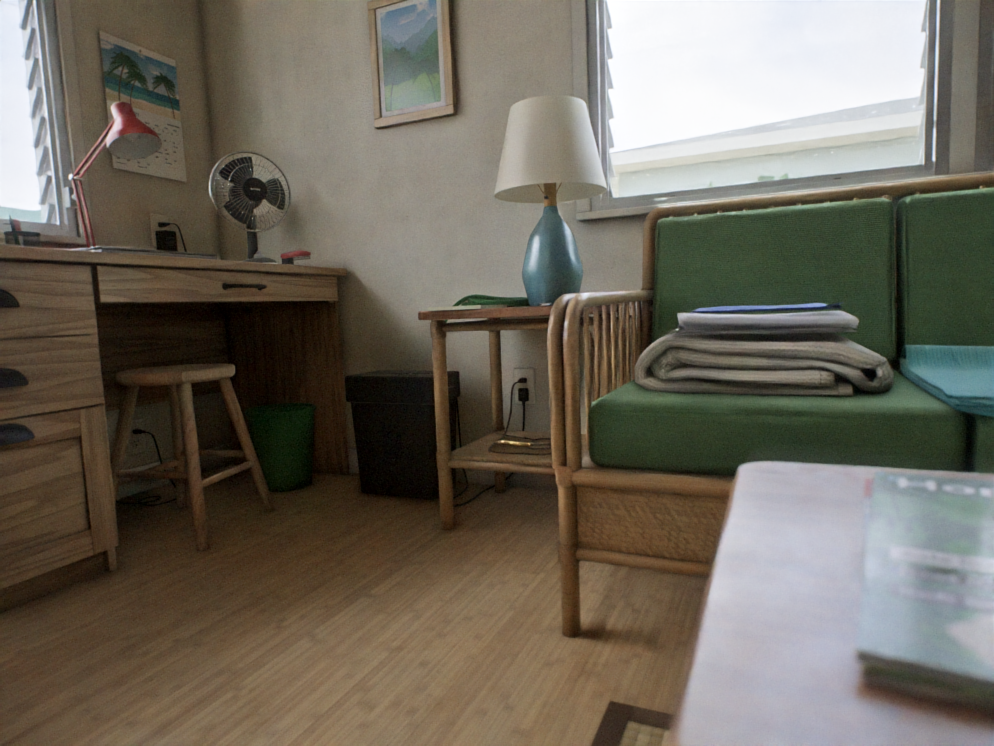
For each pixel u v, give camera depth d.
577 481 1.068
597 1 1.803
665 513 1.021
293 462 2.090
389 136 2.111
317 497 2.015
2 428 1.243
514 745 0.837
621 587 1.291
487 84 1.949
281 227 2.341
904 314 1.374
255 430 2.068
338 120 2.187
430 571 1.408
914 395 0.984
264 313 2.352
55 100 1.917
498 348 1.940
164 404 2.259
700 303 1.542
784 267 1.478
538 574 1.370
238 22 2.319
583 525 1.082
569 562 1.086
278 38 2.253
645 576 1.339
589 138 1.593
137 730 0.898
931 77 1.503
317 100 2.214
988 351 1.147
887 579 0.284
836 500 0.427
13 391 1.268
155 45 2.216
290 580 1.389
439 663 1.039
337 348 2.231
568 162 1.541
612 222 1.838
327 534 1.671
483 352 2.055
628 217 1.818
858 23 1.553
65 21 1.926
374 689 0.974
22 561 1.285
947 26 1.474
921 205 1.385
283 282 1.953
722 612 0.280
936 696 0.214
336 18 2.145
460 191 2.026
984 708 0.208
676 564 1.018
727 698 0.219
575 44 1.814
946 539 0.327
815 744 0.195
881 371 0.972
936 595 0.267
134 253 1.566
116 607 1.290
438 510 1.836
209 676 1.027
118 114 1.740
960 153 1.487
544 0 1.849
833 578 0.309
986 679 0.209
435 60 1.992
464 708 0.919
